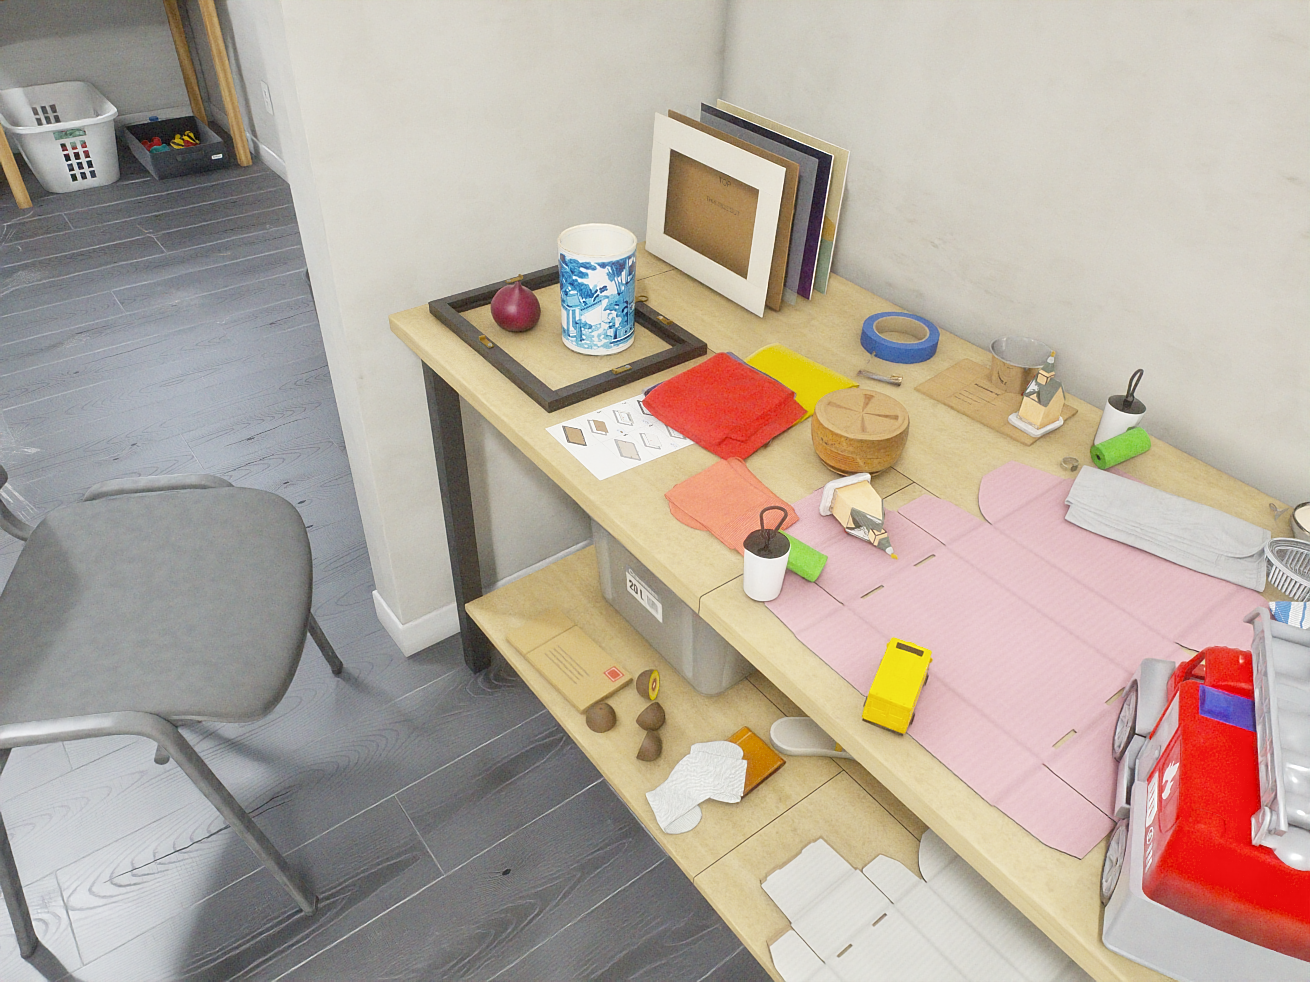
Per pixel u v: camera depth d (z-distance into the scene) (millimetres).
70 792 1681
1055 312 1338
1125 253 1227
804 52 1527
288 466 2432
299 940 1490
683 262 1569
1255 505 1151
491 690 1887
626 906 1548
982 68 1292
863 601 998
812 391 1311
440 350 1379
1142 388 1275
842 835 1436
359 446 1673
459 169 1474
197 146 3911
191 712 1241
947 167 1392
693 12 1589
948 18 1305
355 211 1407
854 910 1335
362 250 1445
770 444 1220
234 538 1513
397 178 1420
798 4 1501
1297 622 981
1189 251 1162
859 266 1599
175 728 1245
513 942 1497
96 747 1756
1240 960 650
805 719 1584
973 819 803
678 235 1609
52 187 3745
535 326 1442
